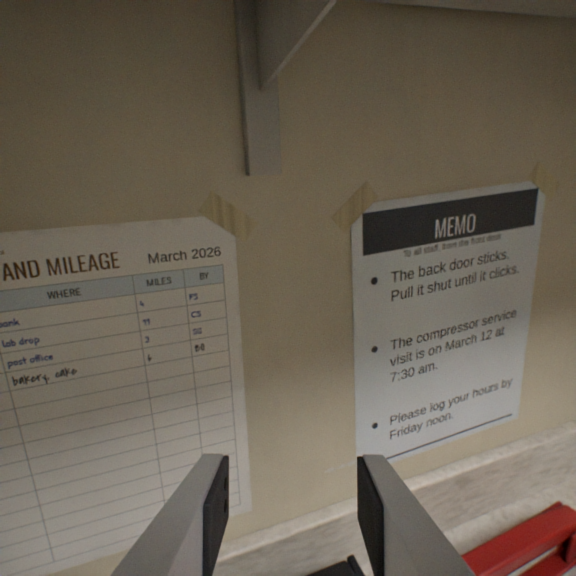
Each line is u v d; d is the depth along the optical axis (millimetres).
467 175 363
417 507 102
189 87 267
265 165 286
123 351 300
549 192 400
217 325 320
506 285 416
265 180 302
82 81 247
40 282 268
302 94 294
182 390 325
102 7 240
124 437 319
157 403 321
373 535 110
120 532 341
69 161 256
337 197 325
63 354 286
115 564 349
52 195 258
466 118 346
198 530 102
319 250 333
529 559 385
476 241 386
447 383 425
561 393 501
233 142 286
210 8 259
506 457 466
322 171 315
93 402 303
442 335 404
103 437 313
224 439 351
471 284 399
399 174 339
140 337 302
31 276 266
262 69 259
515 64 348
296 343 350
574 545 411
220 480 122
